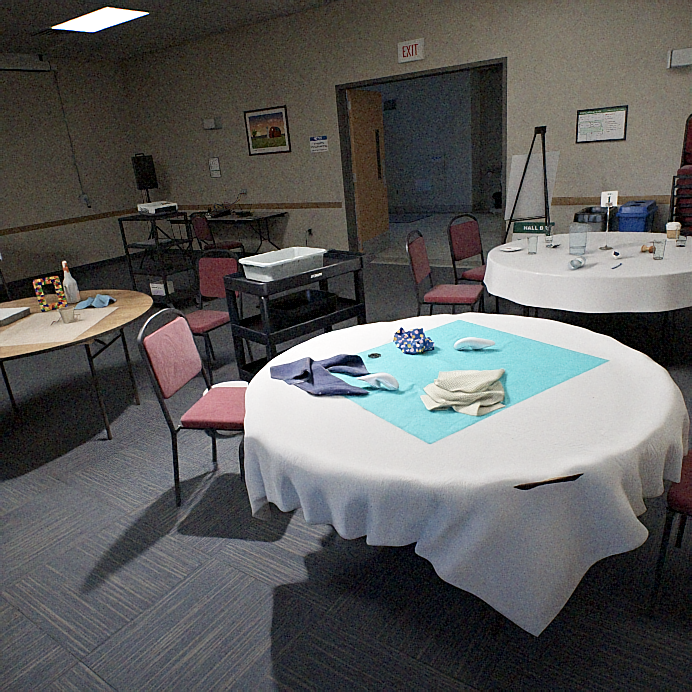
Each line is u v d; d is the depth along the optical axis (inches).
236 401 109.42
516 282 146.97
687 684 67.48
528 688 68.77
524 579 61.35
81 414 156.56
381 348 99.74
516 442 66.16
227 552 97.06
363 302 157.67
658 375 78.03
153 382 101.97
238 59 314.97
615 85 216.07
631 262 142.22
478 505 58.26
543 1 220.89
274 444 70.01
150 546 100.38
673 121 209.20
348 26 271.03
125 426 146.98
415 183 498.69
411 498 59.29
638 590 81.46
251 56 309.24
